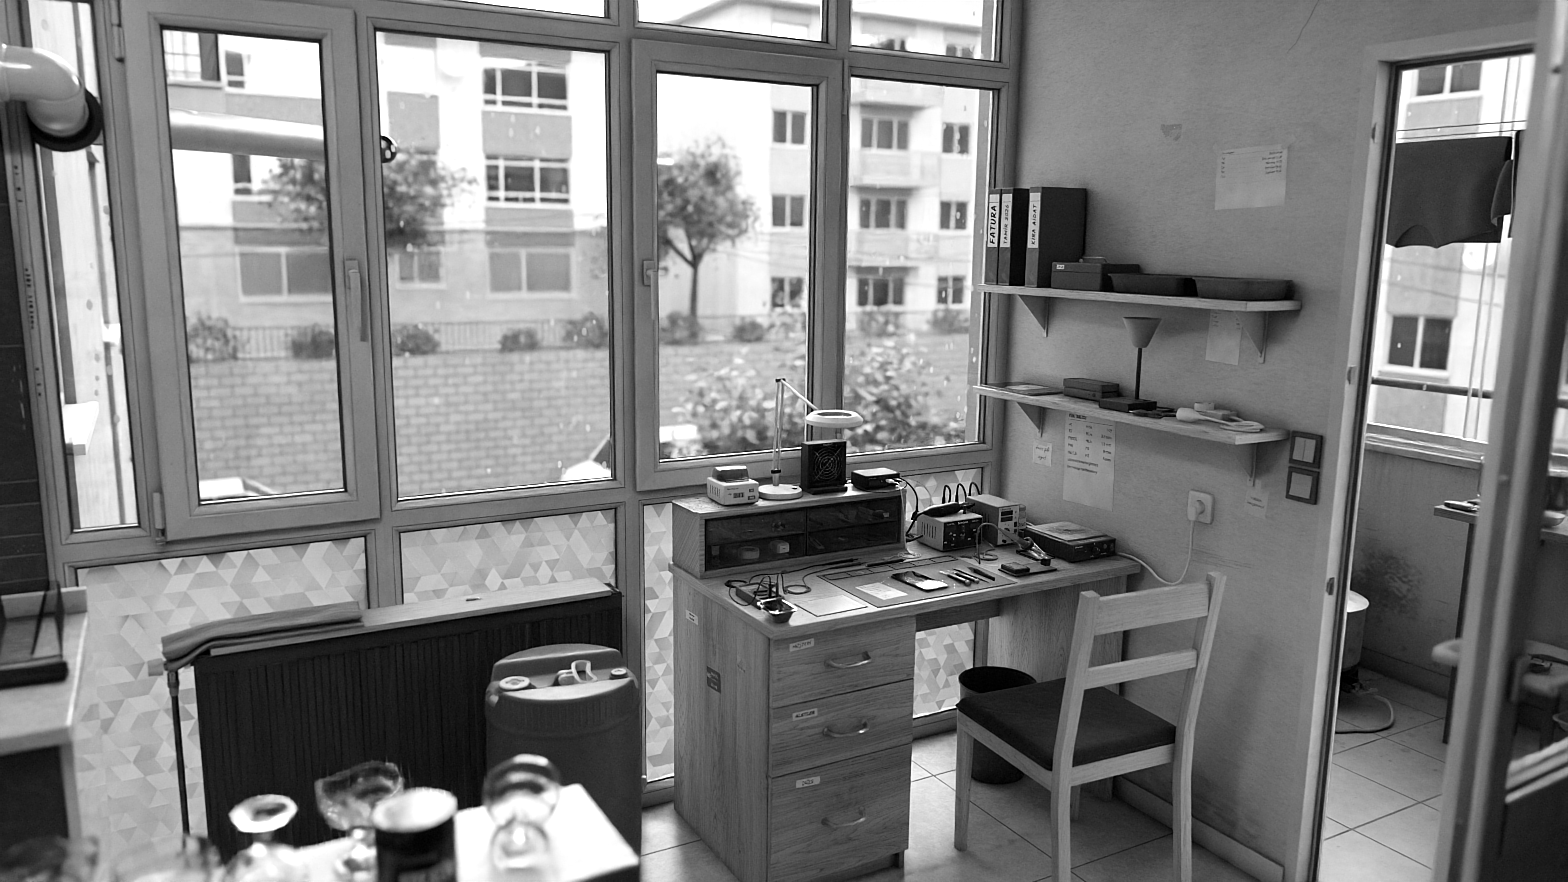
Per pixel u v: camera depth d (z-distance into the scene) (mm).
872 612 2755
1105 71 3222
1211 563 3021
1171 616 2649
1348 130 2586
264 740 2563
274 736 2567
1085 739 2767
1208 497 3001
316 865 1458
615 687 2497
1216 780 3061
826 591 2907
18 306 2343
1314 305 2695
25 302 2345
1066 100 3366
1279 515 2824
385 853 1334
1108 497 3335
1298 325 2737
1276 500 2829
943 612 3600
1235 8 2827
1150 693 3247
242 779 2548
